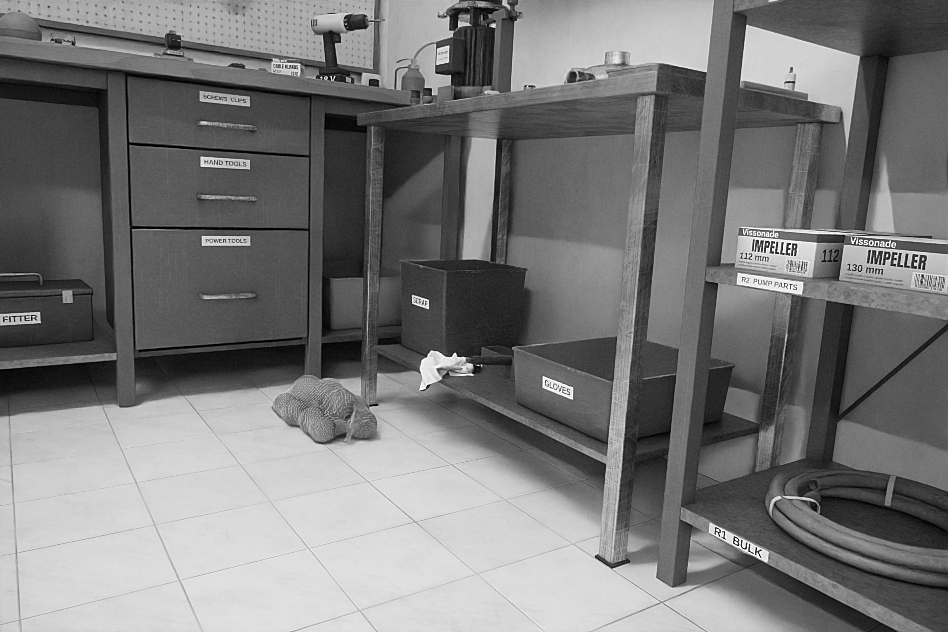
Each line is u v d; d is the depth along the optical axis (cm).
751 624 104.8
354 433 171.3
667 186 165.7
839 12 96.3
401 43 268.8
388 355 189.1
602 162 183.0
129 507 131.6
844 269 93.3
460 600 107.1
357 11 267.3
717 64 101.2
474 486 148.8
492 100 137.0
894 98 123.0
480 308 182.6
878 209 126.2
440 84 247.0
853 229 126.1
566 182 195.0
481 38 175.1
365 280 194.0
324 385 177.1
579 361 158.4
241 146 192.6
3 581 106.1
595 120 146.5
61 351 183.1
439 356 176.4
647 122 107.4
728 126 102.3
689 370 108.2
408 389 217.9
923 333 121.1
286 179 200.9
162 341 189.7
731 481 122.3
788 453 143.4
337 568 114.4
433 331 181.5
